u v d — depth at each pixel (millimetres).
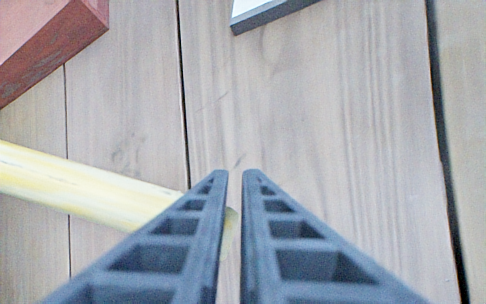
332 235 52
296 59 233
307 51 229
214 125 270
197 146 279
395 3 202
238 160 256
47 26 347
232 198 257
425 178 187
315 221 58
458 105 182
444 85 186
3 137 477
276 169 238
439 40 189
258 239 52
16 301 436
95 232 350
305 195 225
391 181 196
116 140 337
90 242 354
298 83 231
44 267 402
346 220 209
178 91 293
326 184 217
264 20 245
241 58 258
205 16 280
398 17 200
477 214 175
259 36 250
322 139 220
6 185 119
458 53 184
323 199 218
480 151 176
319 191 220
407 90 195
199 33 283
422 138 189
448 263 180
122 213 111
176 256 54
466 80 181
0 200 474
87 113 367
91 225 354
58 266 385
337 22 219
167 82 301
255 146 248
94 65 364
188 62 288
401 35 199
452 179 181
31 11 435
